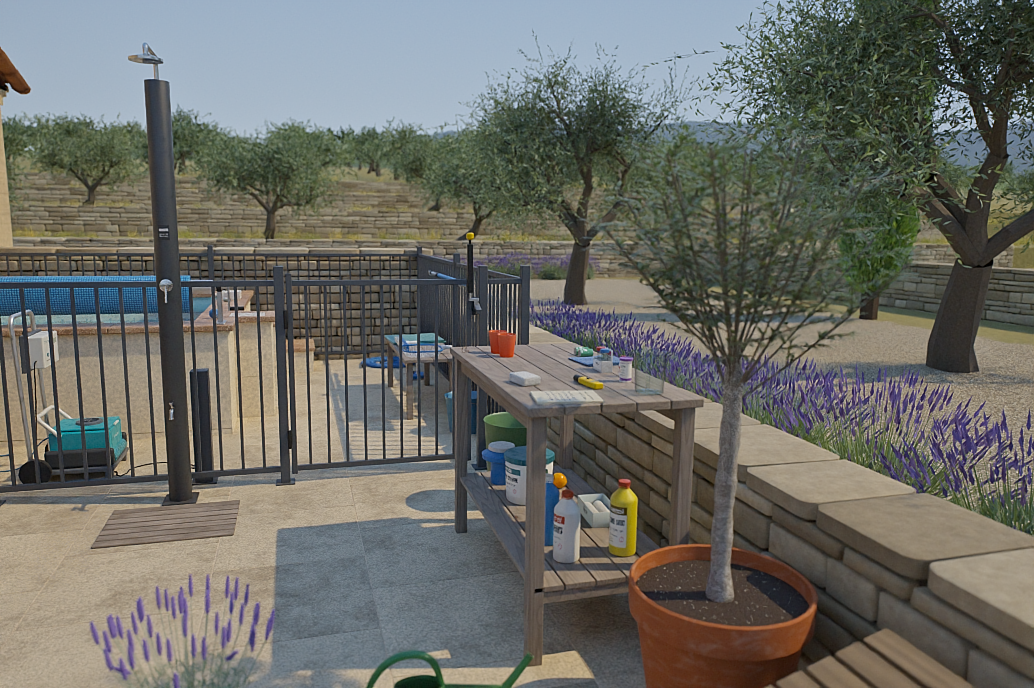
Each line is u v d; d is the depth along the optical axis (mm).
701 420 3131
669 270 1972
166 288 3603
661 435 3097
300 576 3047
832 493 2293
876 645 1688
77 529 3483
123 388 4863
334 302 7844
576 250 13309
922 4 6507
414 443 4924
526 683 2353
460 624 2696
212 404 5030
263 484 4114
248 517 3651
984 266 7398
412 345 5784
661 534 3186
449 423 5176
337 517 3665
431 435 5116
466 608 2809
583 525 2910
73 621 2683
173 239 3636
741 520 2565
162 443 4851
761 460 2605
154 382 4909
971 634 1691
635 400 2405
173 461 3777
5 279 4623
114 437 4266
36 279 4669
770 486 2389
